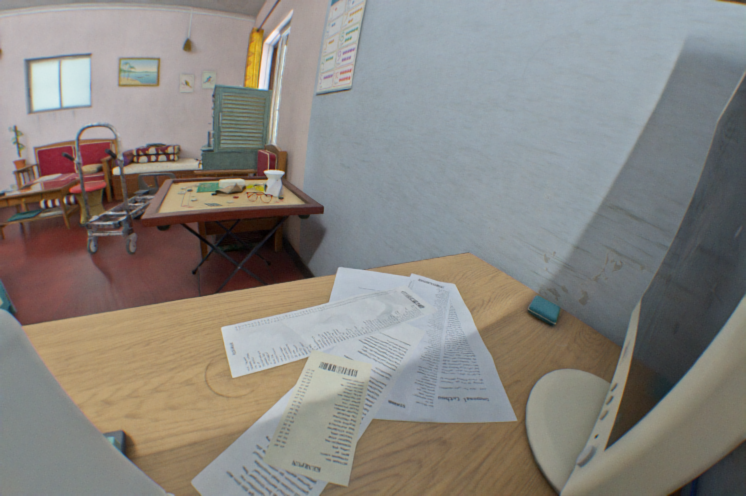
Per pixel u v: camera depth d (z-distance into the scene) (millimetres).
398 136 830
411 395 242
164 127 2874
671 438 53
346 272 440
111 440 114
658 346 107
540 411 222
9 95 1287
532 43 416
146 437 144
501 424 221
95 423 134
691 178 253
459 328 354
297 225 1790
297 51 1500
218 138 1858
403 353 290
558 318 422
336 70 1092
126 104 2402
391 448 190
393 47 765
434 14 596
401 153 832
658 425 59
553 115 430
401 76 764
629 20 250
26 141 1696
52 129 1887
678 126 250
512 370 292
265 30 2288
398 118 814
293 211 1116
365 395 233
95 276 1255
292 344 276
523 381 276
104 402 152
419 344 310
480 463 184
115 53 1977
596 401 226
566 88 392
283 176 1765
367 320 336
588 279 432
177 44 2397
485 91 543
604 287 407
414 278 461
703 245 104
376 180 967
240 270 1701
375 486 160
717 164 123
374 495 154
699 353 57
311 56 1318
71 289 1086
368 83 914
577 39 340
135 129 2637
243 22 2705
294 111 1626
